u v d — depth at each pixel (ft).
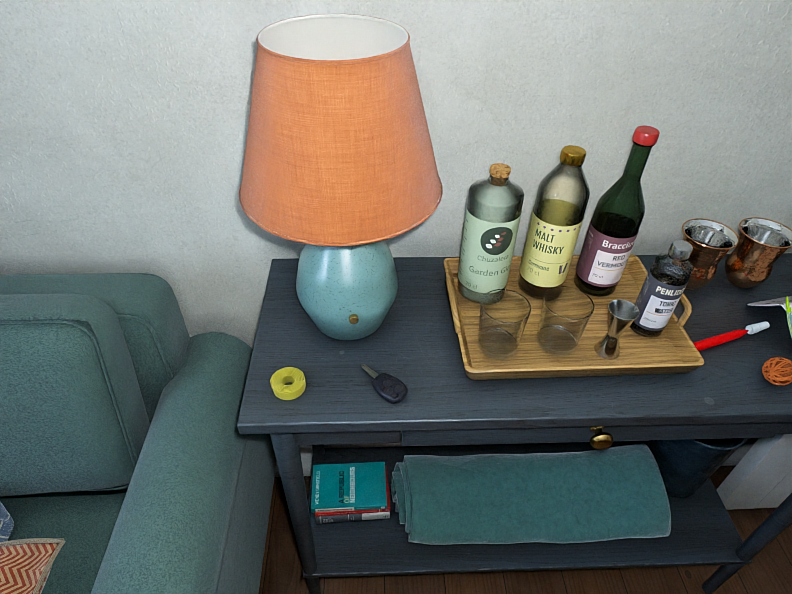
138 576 2.441
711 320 2.971
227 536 2.951
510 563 3.893
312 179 1.966
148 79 2.672
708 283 3.208
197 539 2.659
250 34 2.550
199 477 2.857
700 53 2.682
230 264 3.464
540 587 4.390
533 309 2.984
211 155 2.955
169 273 3.496
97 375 2.912
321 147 1.909
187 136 2.877
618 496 3.873
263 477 3.971
